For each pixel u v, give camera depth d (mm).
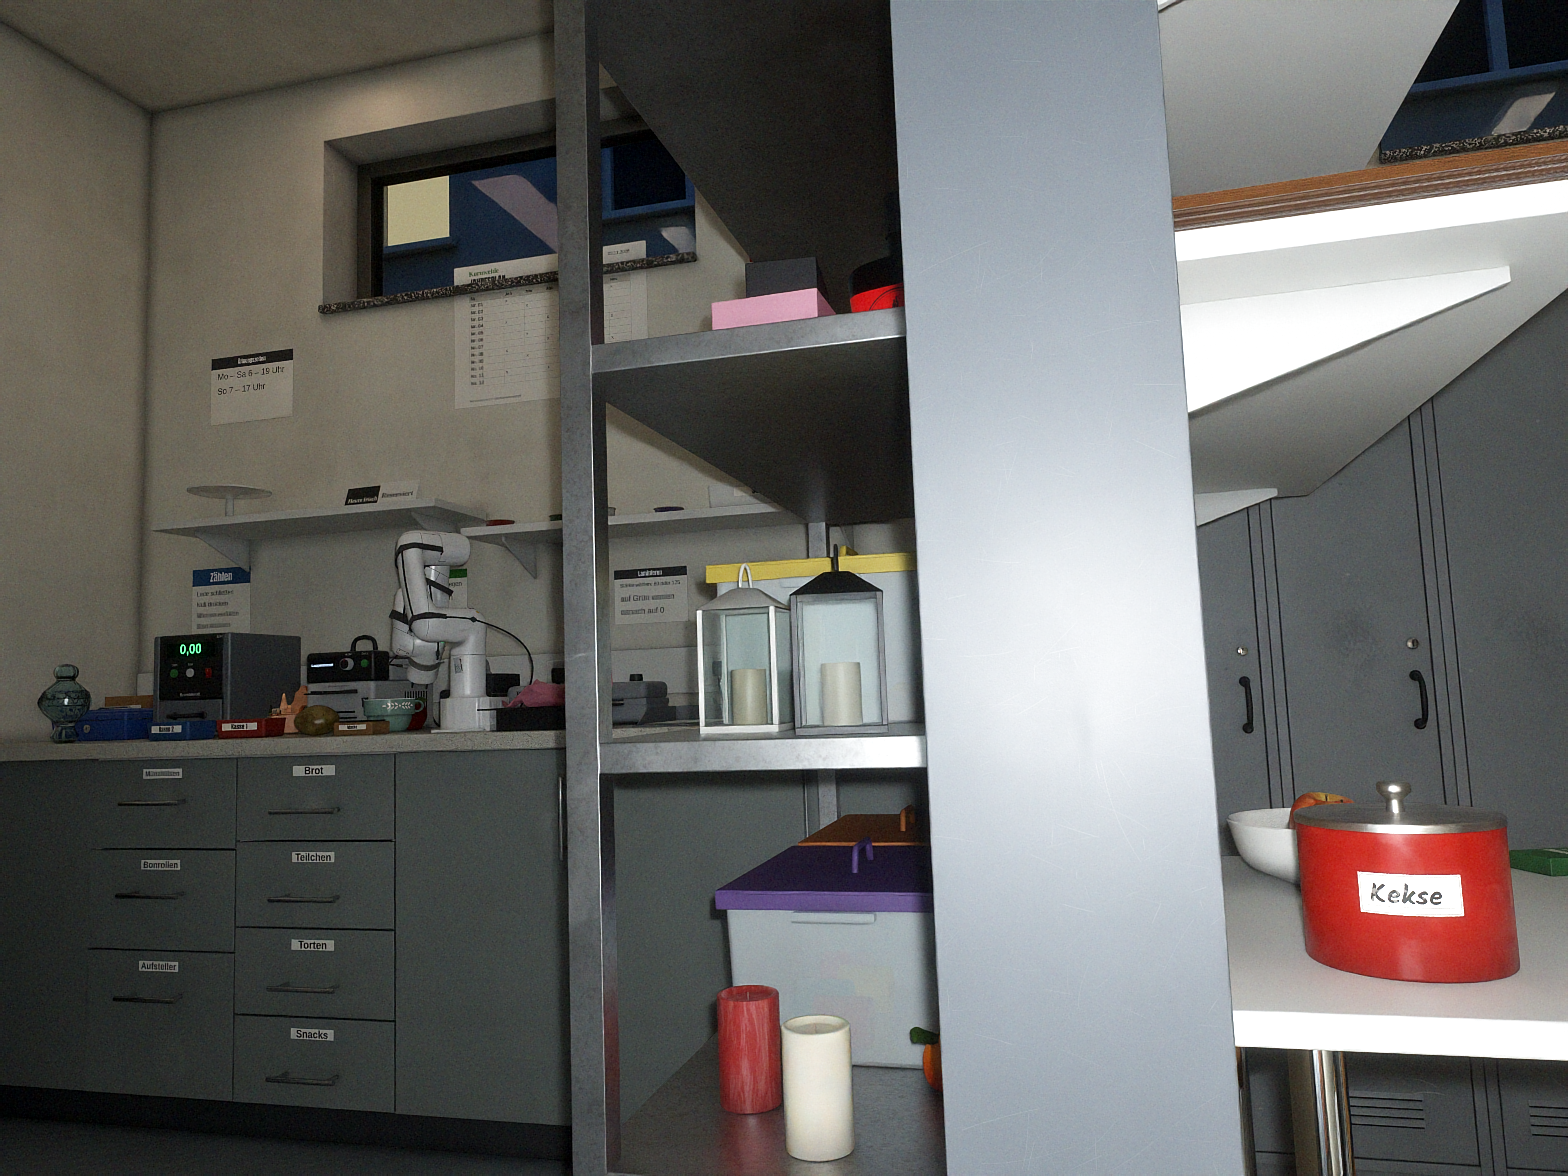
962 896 686
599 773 1057
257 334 3339
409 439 3169
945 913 687
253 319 3348
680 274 2994
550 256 3102
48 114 3155
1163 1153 643
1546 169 743
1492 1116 1949
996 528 700
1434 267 804
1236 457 1480
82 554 3176
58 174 3175
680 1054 2177
